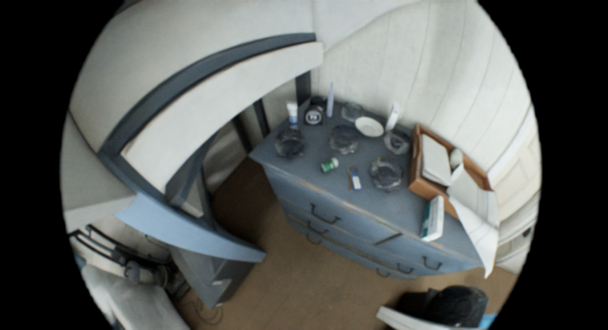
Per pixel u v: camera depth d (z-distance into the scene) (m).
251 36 0.223
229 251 0.494
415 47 0.256
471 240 0.184
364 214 0.310
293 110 0.423
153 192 0.203
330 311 0.657
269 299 0.729
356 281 0.765
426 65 0.275
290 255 0.921
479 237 0.163
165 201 0.238
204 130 0.213
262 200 1.196
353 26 0.303
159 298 0.446
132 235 0.489
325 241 0.715
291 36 0.306
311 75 0.584
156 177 0.152
